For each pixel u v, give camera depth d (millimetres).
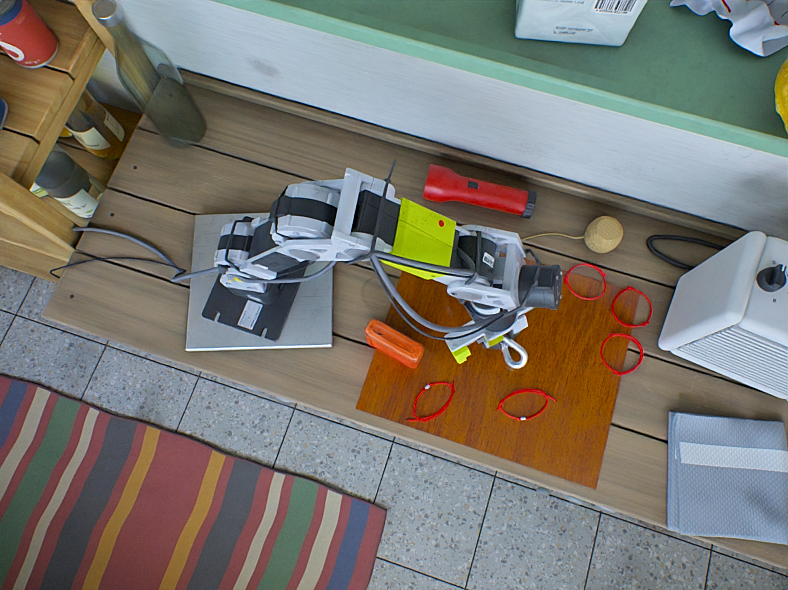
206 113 1064
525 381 927
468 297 715
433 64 832
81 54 951
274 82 1013
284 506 1648
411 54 488
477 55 470
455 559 1613
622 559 1609
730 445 893
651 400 919
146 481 1670
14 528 1640
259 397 1737
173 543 1624
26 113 917
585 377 928
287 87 1014
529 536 1627
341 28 486
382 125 1032
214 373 937
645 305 960
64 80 934
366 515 1636
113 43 978
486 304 737
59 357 1775
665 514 874
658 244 988
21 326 1802
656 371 931
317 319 945
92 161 1261
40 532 1636
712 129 458
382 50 839
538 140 924
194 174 1031
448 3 484
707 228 975
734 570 1599
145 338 953
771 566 1601
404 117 985
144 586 1595
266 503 1651
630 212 1004
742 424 900
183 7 896
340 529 1630
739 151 800
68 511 1651
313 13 484
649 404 917
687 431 897
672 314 912
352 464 1683
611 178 959
